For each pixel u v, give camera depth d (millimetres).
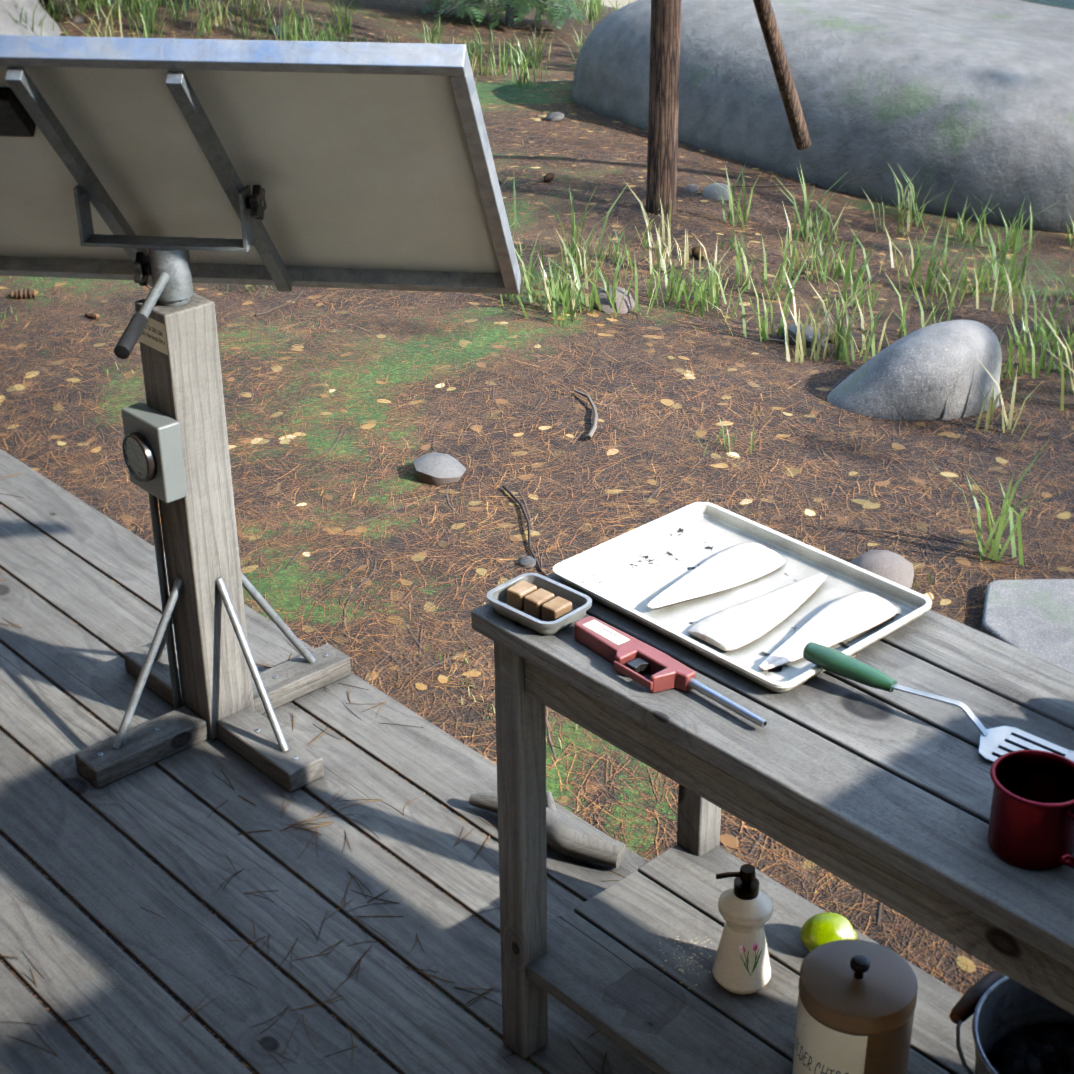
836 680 1894
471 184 2578
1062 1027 1916
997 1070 1863
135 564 3545
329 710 3056
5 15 8144
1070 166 6278
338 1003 2399
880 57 6730
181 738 2934
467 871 2654
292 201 2678
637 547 2170
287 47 2265
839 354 4732
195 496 2770
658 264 5471
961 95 6470
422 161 2526
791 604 2020
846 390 4352
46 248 2915
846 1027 1910
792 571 2113
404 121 2423
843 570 2093
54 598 3422
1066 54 6880
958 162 6438
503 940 2239
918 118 6515
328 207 2687
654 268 5119
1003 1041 1900
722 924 2300
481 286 2852
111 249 2897
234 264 2909
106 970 2462
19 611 3377
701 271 5160
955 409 4292
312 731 2998
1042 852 1586
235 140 2515
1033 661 1926
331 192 2640
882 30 6931
